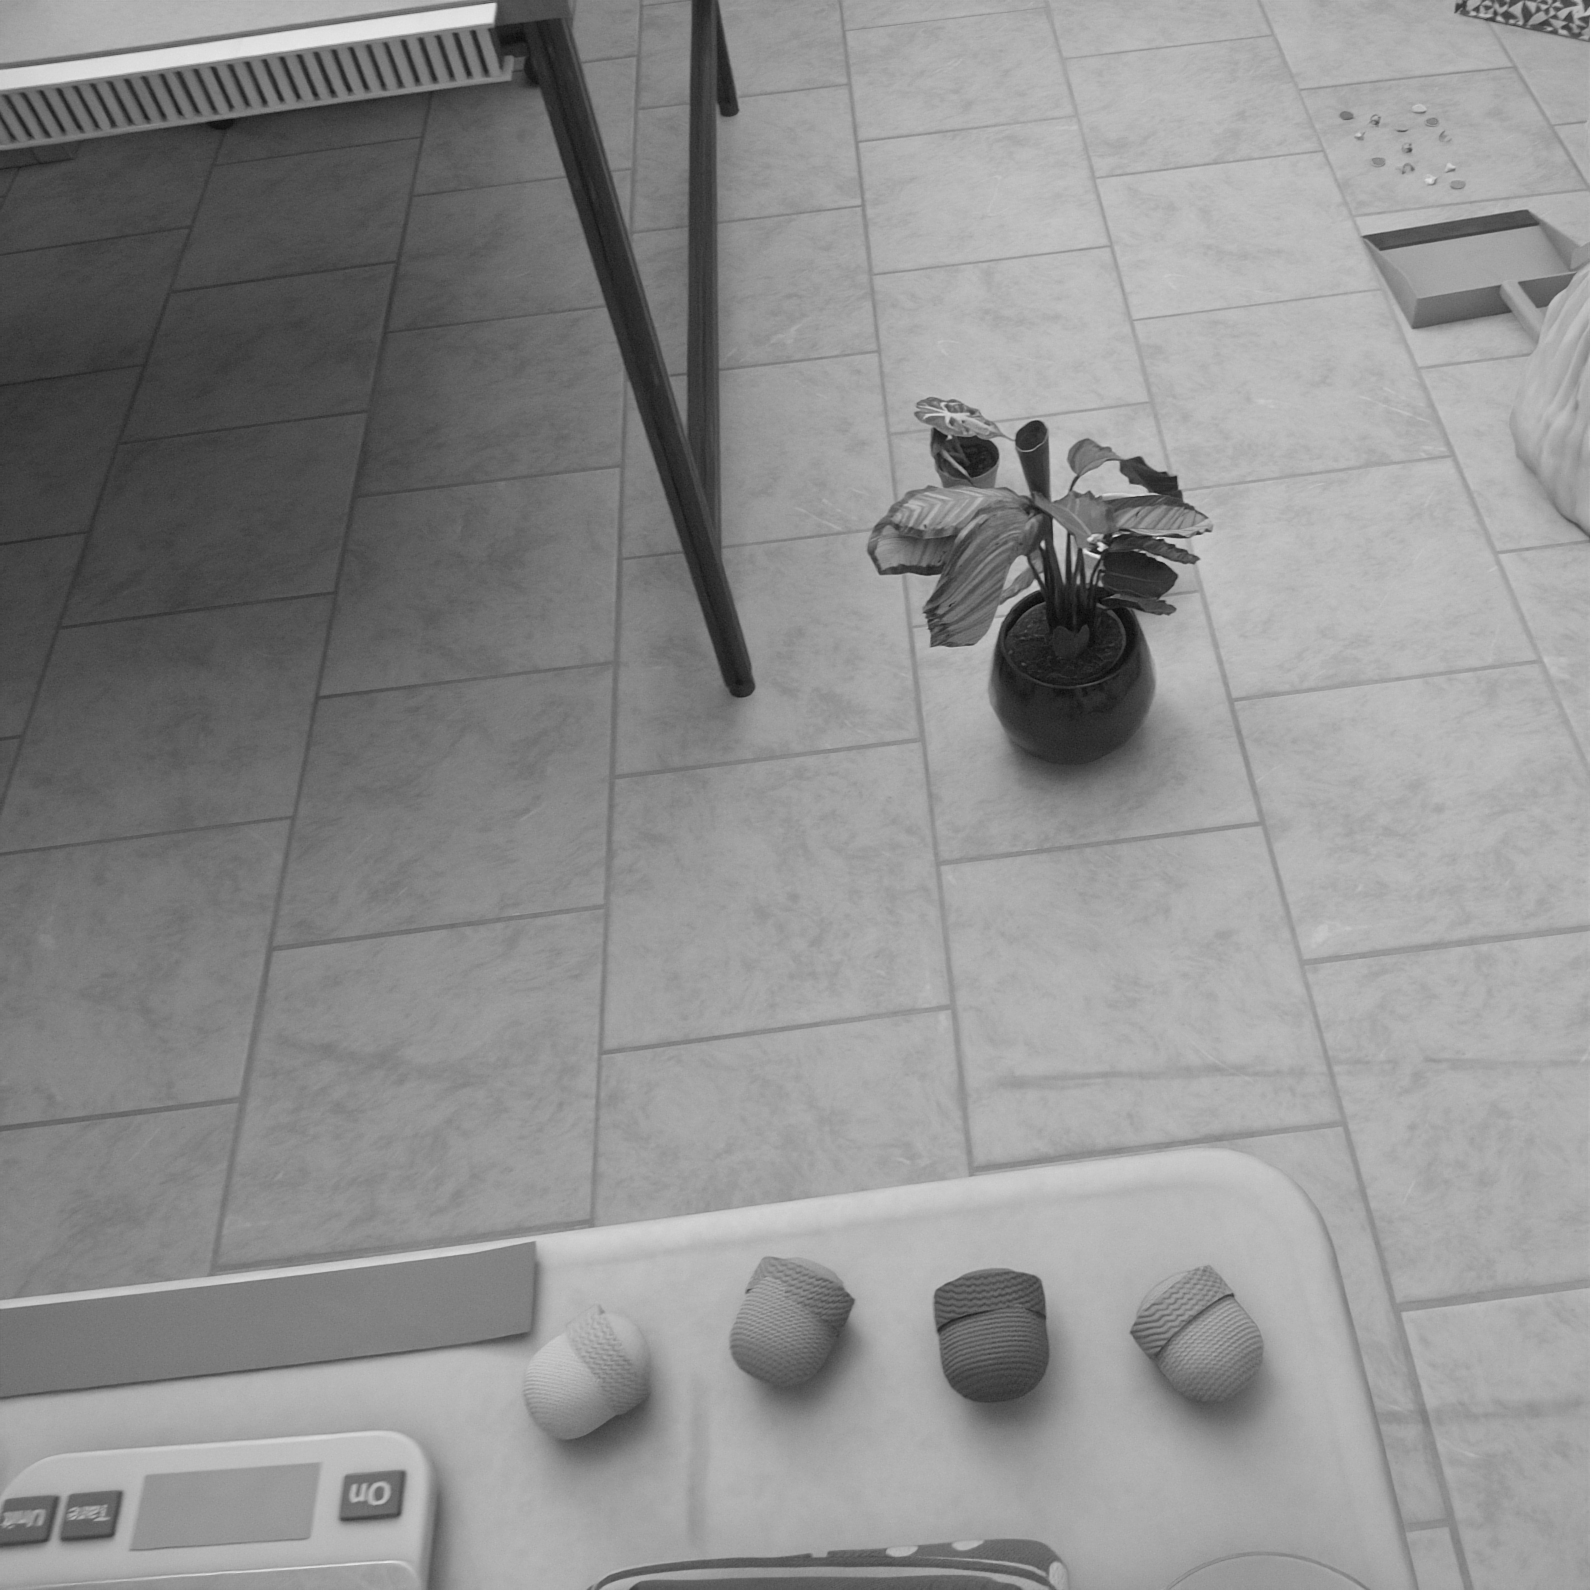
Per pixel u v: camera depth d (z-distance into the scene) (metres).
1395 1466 1.251
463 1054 1.519
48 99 1.107
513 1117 1.477
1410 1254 1.349
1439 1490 1.239
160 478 2.048
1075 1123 1.437
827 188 2.342
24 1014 1.576
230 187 2.451
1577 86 2.385
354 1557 0.546
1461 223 2.194
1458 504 1.875
